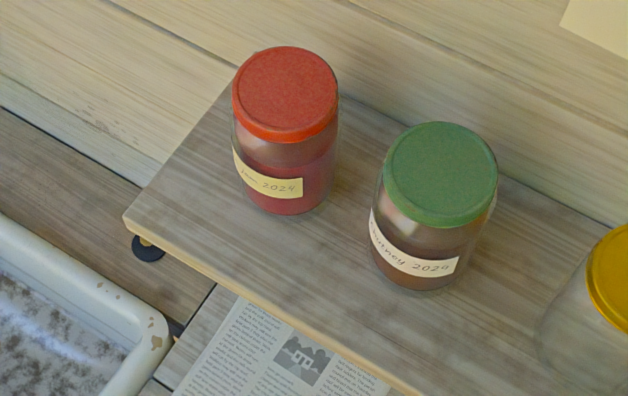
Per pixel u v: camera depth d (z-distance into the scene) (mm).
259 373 986
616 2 429
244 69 518
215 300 1039
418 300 570
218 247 590
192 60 752
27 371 1193
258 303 582
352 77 632
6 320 1230
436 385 542
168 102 854
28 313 1235
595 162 551
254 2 626
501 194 609
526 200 607
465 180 479
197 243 592
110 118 988
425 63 569
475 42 523
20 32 933
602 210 588
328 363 992
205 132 637
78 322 1227
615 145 527
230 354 998
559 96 519
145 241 1049
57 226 1090
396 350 553
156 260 1063
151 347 985
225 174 619
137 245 1064
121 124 983
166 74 805
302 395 974
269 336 1009
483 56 530
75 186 1118
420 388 541
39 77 1013
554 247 588
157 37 755
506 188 611
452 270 528
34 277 1152
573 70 495
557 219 599
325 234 595
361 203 606
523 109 549
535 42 494
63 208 1103
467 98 574
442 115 606
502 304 568
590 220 598
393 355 552
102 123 1017
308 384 980
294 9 605
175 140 929
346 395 973
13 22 917
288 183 541
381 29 566
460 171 481
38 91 1055
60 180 1123
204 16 683
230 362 994
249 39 672
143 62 813
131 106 922
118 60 842
